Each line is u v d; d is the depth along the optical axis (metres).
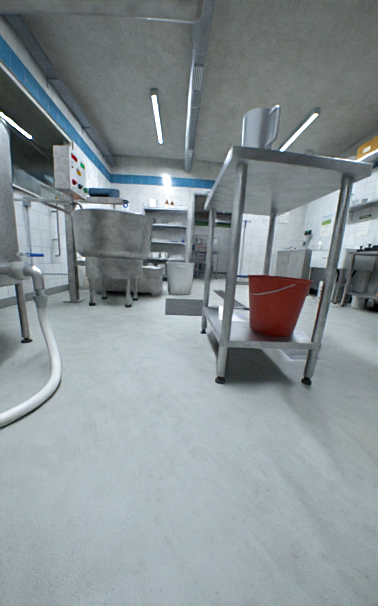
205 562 0.332
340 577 0.314
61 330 1.405
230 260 0.765
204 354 1.172
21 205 2.026
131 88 2.598
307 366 0.898
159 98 2.763
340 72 2.142
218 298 3.055
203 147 4.012
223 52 2.047
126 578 0.307
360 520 0.397
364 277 3.271
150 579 0.308
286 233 5.051
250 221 4.943
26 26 1.641
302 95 2.527
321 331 0.845
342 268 3.050
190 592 0.296
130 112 3.073
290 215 4.944
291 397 0.814
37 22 1.780
